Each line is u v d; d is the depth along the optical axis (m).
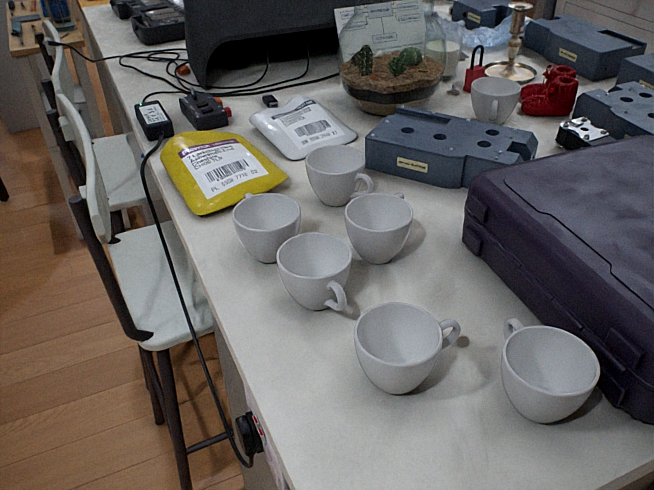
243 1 1.239
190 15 1.241
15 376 1.846
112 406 1.749
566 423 0.594
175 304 1.132
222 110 1.122
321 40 1.471
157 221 1.056
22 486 1.551
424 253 0.816
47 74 3.127
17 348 1.940
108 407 1.746
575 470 0.553
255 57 1.426
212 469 1.580
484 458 0.565
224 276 0.785
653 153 0.807
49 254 2.335
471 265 0.794
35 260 2.307
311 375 0.649
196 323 1.091
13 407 1.752
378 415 0.606
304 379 0.645
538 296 0.684
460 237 0.843
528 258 0.685
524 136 0.958
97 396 1.779
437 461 0.563
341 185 0.864
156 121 1.089
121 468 1.587
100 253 0.916
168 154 0.968
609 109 1.037
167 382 1.144
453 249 0.822
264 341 0.690
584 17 2.917
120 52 1.477
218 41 1.219
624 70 1.213
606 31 1.354
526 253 0.686
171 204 0.925
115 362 1.884
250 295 0.754
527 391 0.547
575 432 0.586
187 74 1.353
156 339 1.060
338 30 1.275
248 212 0.814
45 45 1.444
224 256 0.819
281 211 0.822
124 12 1.682
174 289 1.167
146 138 1.104
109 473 1.576
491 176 0.767
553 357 0.615
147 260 1.241
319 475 0.554
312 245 0.747
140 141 1.107
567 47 1.312
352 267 0.795
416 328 0.641
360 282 0.770
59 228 2.475
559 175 0.762
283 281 0.699
